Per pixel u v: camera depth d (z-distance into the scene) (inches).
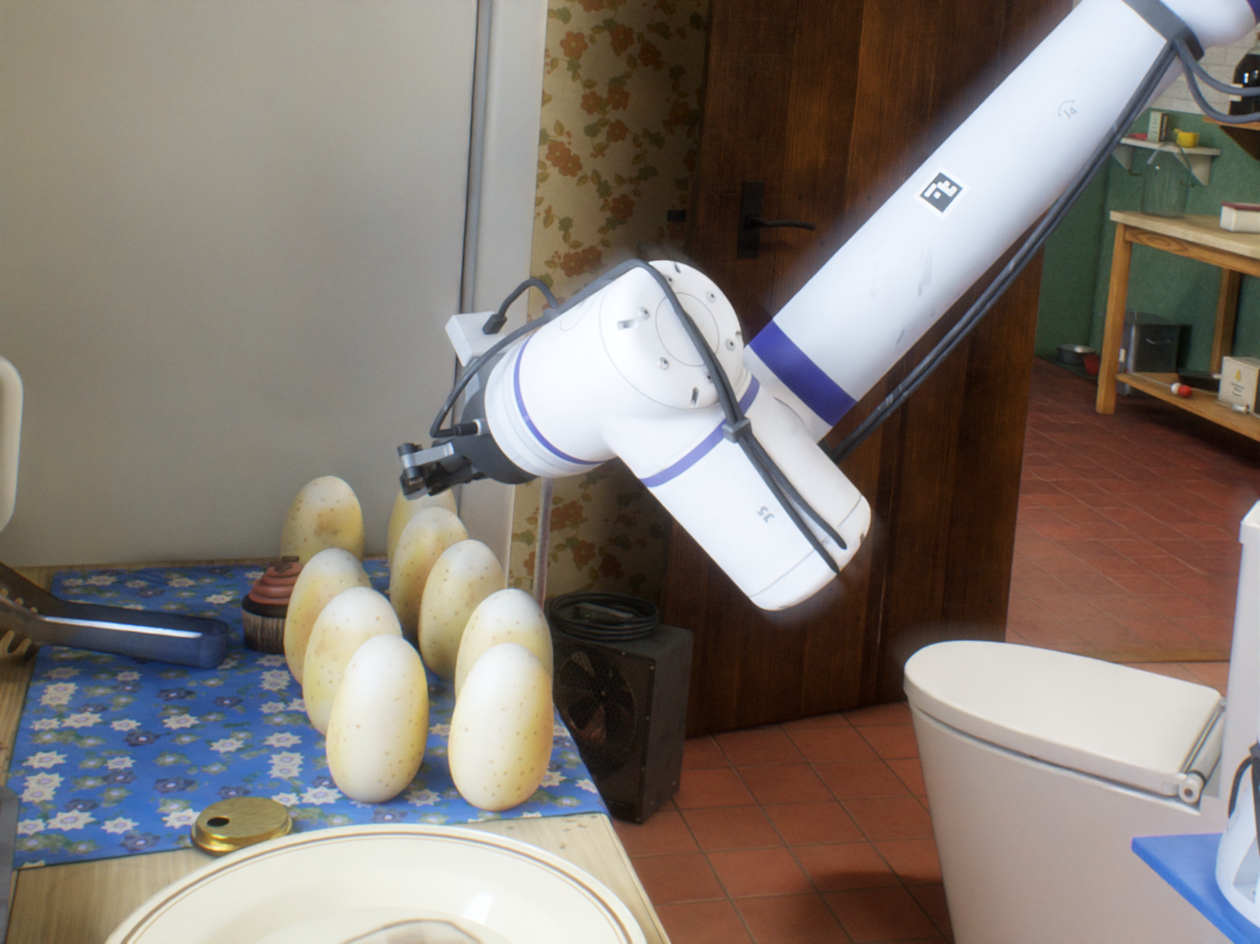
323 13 59.74
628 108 137.20
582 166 136.82
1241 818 56.08
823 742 137.17
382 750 42.55
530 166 62.68
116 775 44.36
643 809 121.20
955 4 137.73
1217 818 94.70
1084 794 97.81
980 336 144.73
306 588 49.01
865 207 136.22
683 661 124.17
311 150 60.32
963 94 139.64
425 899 37.85
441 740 47.35
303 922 36.97
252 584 58.19
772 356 48.72
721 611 134.94
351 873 37.94
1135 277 297.11
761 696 138.33
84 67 57.85
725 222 129.45
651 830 120.72
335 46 60.02
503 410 45.42
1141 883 97.20
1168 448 246.41
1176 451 245.03
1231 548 200.24
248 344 60.71
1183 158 276.22
